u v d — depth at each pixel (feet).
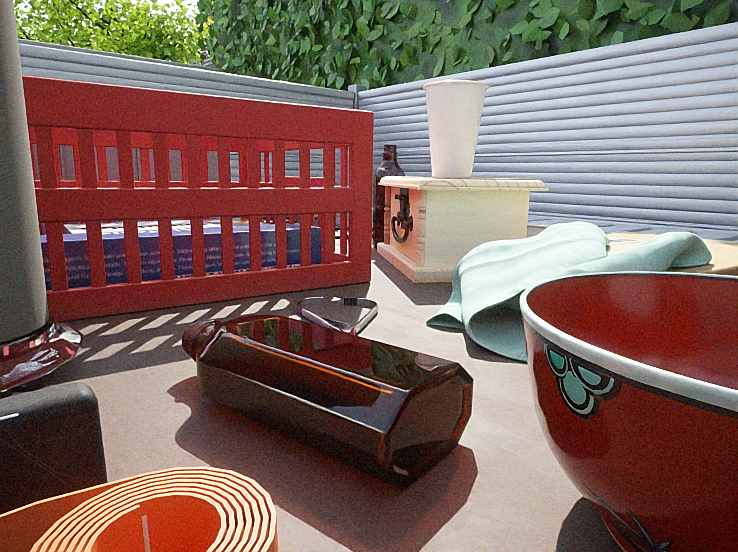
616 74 2.928
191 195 1.340
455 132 2.020
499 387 0.887
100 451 0.516
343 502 0.569
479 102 2.020
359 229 1.666
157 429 0.723
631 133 2.901
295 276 1.560
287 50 8.000
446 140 2.038
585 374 0.395
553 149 3.272
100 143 2.031
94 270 1.242
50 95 1.128
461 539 0.514
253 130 1.407
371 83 6.707
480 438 0.713
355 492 0.587
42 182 1.151
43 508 0.433
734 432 0.313
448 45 5.706
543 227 2.329
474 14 5.390
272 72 8.539
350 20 6.905
